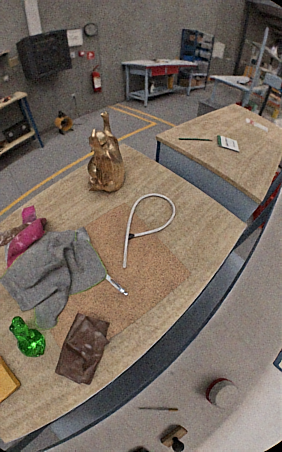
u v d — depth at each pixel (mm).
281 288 379
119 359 313
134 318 362
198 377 282
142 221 503
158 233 485
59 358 295
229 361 295
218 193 581
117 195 560
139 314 367
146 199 550
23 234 419
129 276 417
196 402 247
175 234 482
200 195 561
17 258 417
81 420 587
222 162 541
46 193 573
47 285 383
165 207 533
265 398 219
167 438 188
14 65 1428
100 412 630
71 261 404
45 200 555
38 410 222
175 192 567
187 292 395
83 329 319
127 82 2870
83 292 394
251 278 404
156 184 587
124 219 507
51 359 303
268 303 361
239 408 219
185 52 3150
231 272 1104
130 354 320
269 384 239
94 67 2228
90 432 204
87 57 2062
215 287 1054
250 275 409
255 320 342
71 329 333
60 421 564
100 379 285
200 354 312
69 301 380
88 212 525
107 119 459
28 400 233
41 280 387
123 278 414
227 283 1063
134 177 606
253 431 167
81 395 260
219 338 329
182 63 2675
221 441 170
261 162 560
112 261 438
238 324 342
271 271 410
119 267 429
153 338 339
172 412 237
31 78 1559
